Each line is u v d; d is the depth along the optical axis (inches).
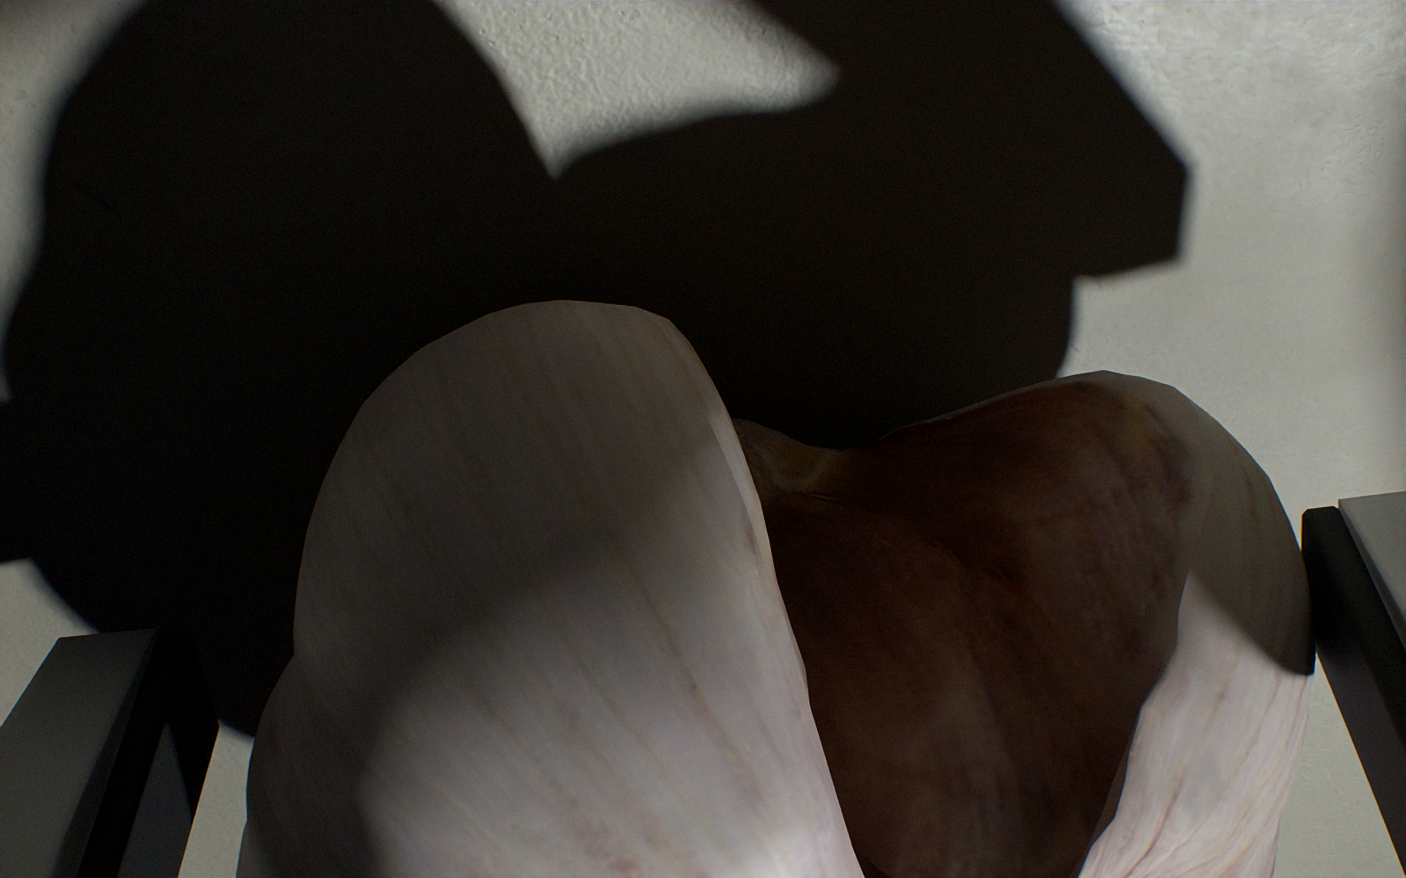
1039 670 4.09
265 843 4.02
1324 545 4.24
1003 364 4.94
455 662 3.54
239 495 4.81
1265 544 4.06
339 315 4.56
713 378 4.83
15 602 4.89
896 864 3.98
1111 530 4.05
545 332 3.82
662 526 3.53
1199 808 3.88
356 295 4.54
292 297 4.51
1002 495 4.29
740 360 4.81
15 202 4.25
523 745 3.49
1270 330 5.01
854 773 4.14
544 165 4.42
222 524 4.85
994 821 4.03
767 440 4.76
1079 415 4.35
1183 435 4.16
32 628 4.95
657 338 3.85
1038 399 4.50
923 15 4.35
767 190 4.55
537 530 3.54
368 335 4.60
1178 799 3.86
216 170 4.29
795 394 4.89
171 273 4.42
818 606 4.41
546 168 4.42
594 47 4.27
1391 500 4.33
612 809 3.46
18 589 4.87
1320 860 6.32
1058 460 4.27
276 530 4.89
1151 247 4.80
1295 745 4.14
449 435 3.68
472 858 3.58
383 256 4.49
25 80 4.09
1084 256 4.79
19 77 4.08
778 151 4.49
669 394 3.69
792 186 4.55
